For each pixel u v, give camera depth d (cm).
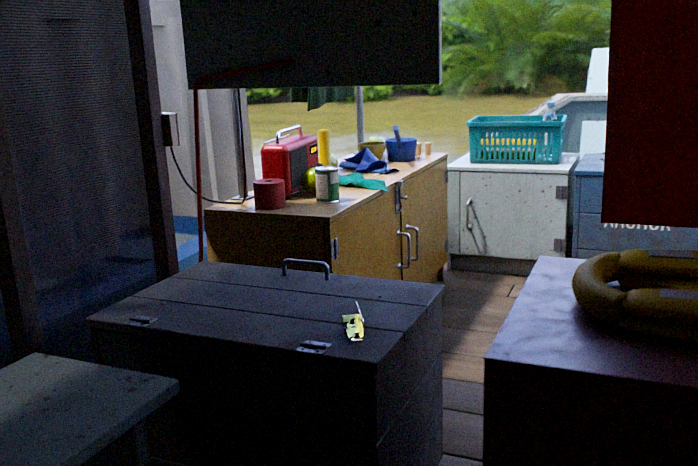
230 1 155.8
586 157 281.6
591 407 88.5
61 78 149.7
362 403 114.0
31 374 120.0
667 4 123.3
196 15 160.4
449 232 281.8
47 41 145.2
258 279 154.8
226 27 158.0
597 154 287.9
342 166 236.3
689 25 122.6
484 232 275.6
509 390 92.6
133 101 169.4
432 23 138.4
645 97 128.4
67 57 150.2
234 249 182.4
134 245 172.6
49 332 149.7
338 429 117.4
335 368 114.5
